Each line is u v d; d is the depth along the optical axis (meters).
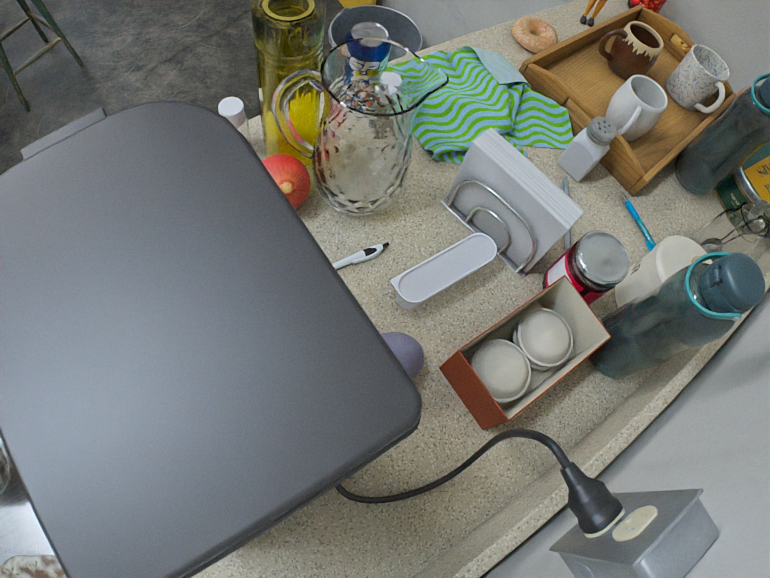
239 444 0.223
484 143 0.564
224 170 0.272
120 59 1.819
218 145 0.277
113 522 0.202
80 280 0.239
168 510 0.208
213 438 0.222
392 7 1.806
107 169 0.263
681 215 0.736
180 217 0.259
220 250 0.255
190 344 0.236
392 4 1.795
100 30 1.867
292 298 0.251
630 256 0.692
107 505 0.205
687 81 0.775
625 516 0.315
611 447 0.496
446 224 0.668
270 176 0.276
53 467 0.206
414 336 0.607
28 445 0.208
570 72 0.802
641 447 0.518
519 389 0.552
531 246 0.607
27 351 0.223
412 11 1.723
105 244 0.248
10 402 0.213
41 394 0.217
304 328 0.247
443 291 0.632
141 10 1.931
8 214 0.246
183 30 1.909
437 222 0.667
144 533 0.203
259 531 0.230
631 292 0.624
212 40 1.903
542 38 0.801
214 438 0.222
